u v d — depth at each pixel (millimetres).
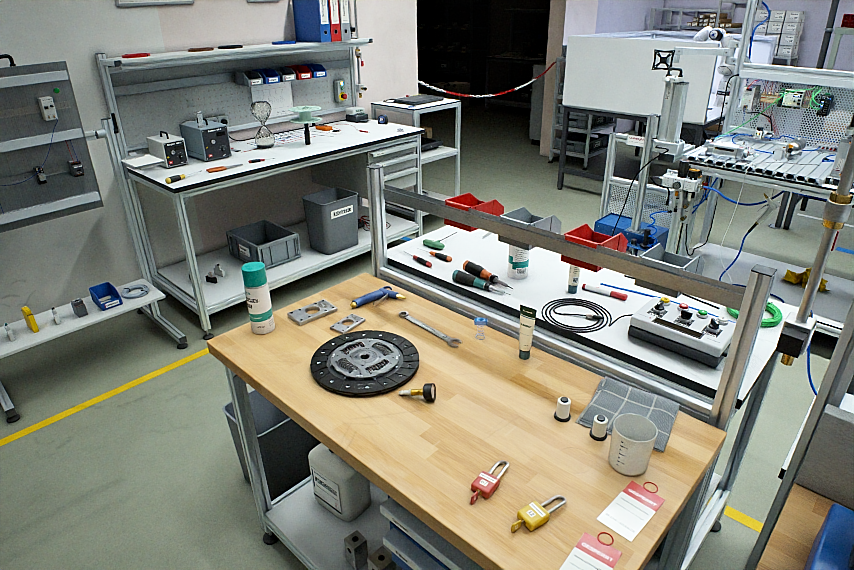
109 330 3226
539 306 1590
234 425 2006
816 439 930
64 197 2663
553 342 1474
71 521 1999
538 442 1169
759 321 1087
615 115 4847
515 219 1479
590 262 1348
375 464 1121
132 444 2371
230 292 3208
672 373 1299
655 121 3104
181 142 3022
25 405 2605
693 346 1318
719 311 1547
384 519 1824
